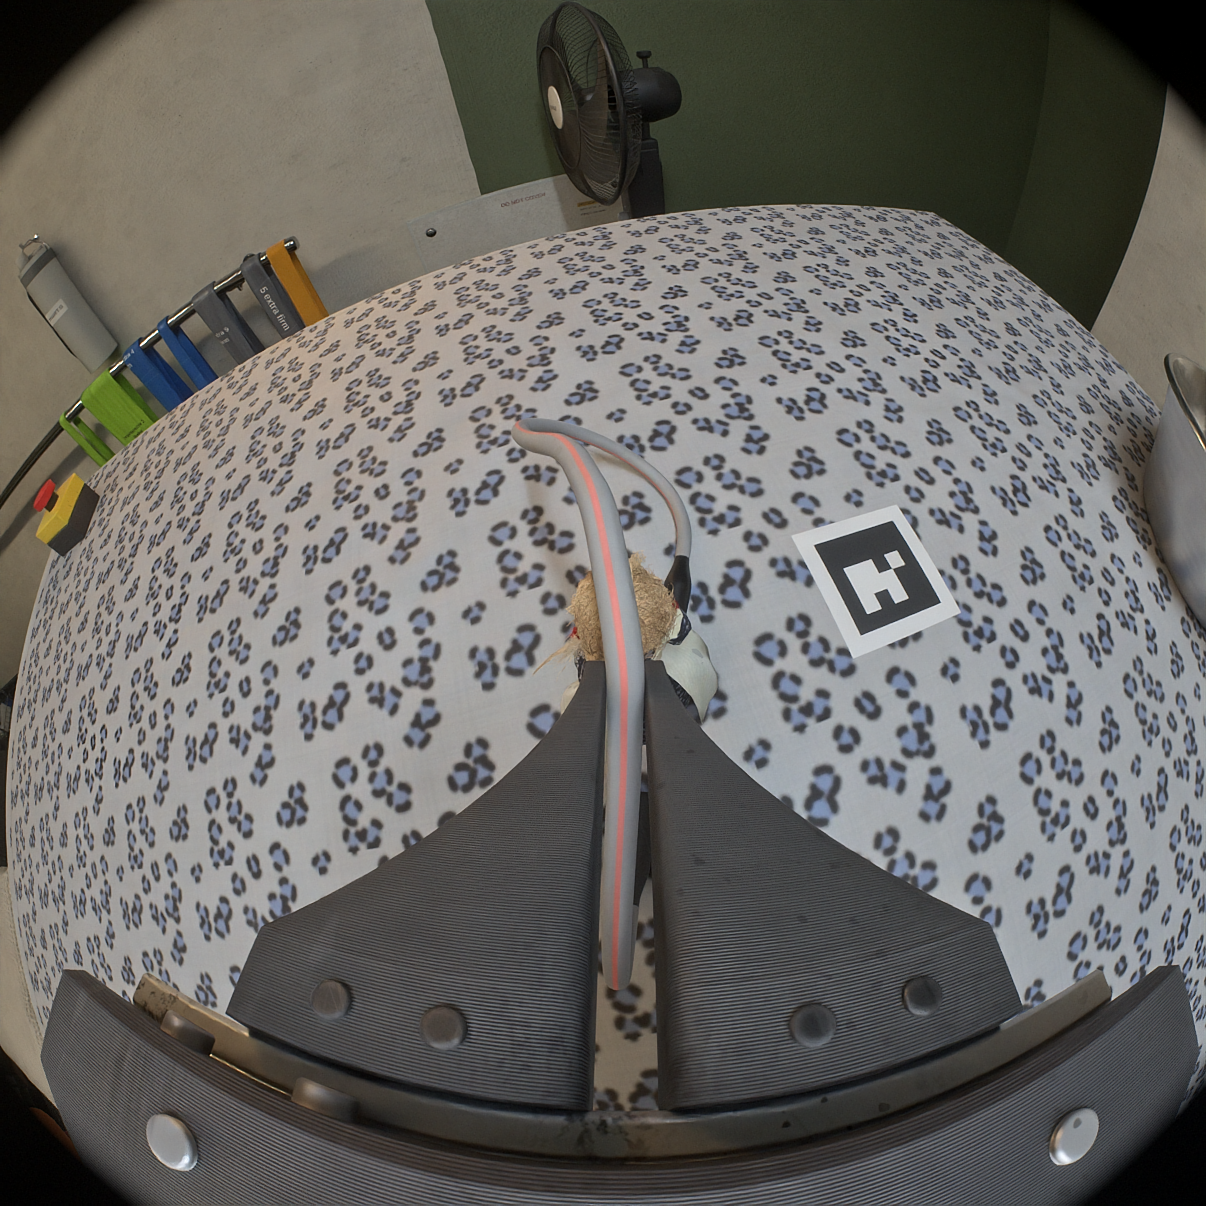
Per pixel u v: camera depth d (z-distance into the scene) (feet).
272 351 1.363
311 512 0.926
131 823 0.647
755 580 0.730
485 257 1.389
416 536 0.851
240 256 2.419
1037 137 2.192
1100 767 0.499
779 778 0.599
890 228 1.314
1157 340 1.577
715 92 2.341
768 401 0.899
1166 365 0.471
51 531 1.021
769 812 0.185
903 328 0.993
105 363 2.382
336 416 1.071
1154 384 1.789
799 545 0.747
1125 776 0.477
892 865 0.521
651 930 0.533
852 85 2.202
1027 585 0.659
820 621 0.688
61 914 0.526
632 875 0.314
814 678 0.652
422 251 2.966
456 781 0.648
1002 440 0.803
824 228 1.301
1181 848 0.371
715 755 0.222
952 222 3.576
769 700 0.648
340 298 3.151
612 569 0.282
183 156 1.448
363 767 0.670
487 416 0.972
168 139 1.244
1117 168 1.465
